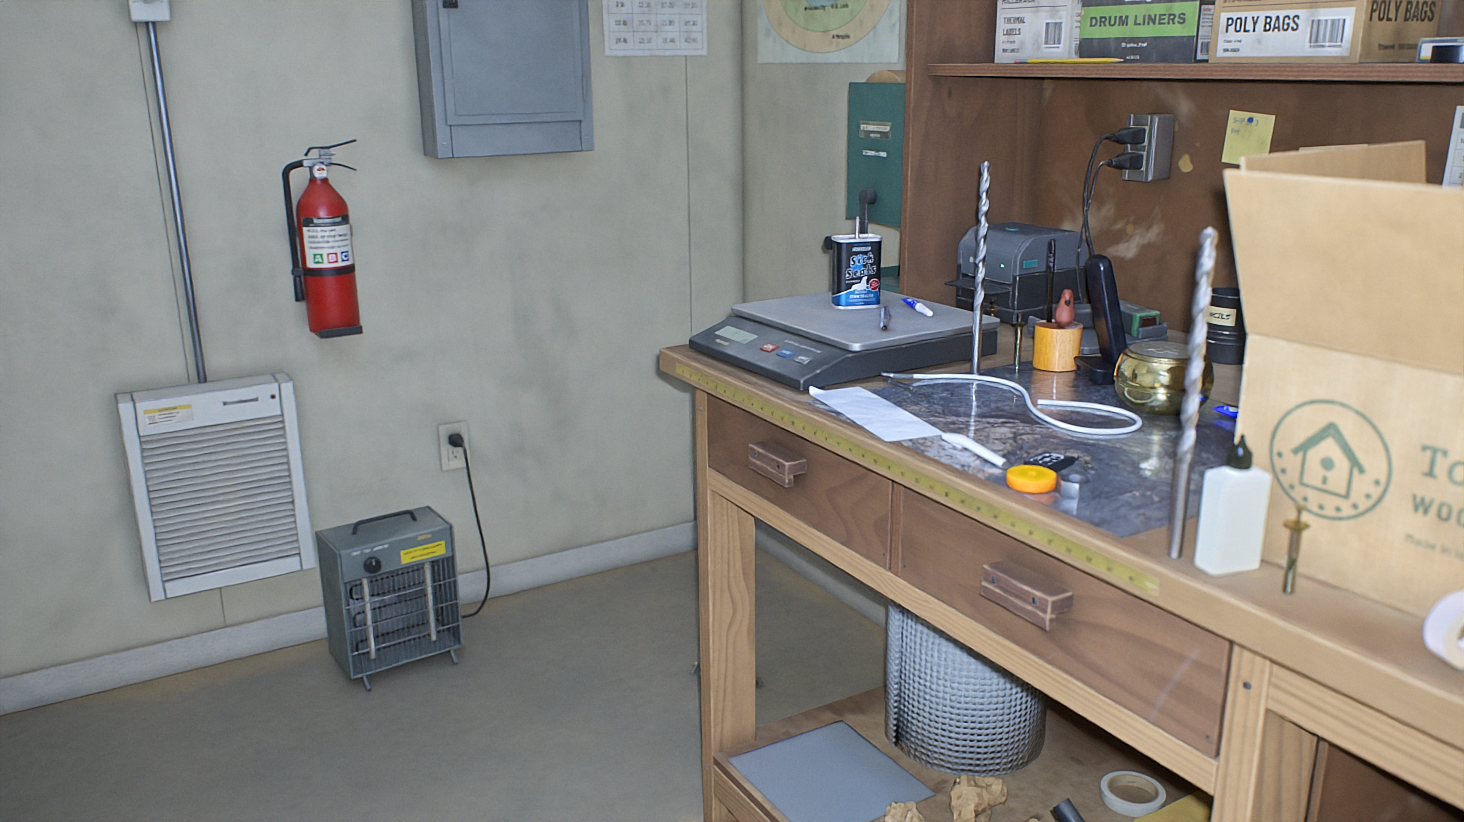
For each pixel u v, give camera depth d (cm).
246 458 251.7
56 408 239.0
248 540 256.2
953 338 169.3
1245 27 153.5
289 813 214.4
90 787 222.7
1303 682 98.4
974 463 129.9
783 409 154.0
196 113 238.7
